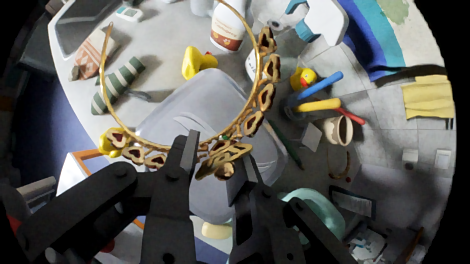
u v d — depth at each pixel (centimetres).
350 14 11.3
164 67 30.6
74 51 23.5
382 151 30.1
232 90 21.6
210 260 126.1
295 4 12.4
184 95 20.5
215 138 10.6
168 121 19.9
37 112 74.8
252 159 8.9
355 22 11.7
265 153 22.4
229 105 21.1
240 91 22.0
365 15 8.8
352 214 64.1
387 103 20.2
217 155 8.8
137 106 29.8
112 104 27.6
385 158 29.9
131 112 29.6
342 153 41.6
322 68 33.2
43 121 80.5
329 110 39.7
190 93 20.4
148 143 9.9
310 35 13.9
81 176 28.5
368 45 12.5
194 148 7.0
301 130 37.5
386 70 13.5
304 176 38.3
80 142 98.6
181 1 30.1
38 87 71.1
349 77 27.3
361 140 37.9
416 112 9.4
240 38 26.2
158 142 19.8
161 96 30.8
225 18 21.6
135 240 31.9
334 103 17.8
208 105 20.6
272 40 6.9
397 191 28.1
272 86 7.7
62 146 92.0
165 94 31.0
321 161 39.4
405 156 18.0
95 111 25.9
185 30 31.0
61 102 89.4
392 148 24.9
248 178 6.5
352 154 43.1
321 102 21.0
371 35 10.3
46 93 79.3
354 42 14.7
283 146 23.9
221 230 31.5
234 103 21.3
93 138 27.5
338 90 34.0
